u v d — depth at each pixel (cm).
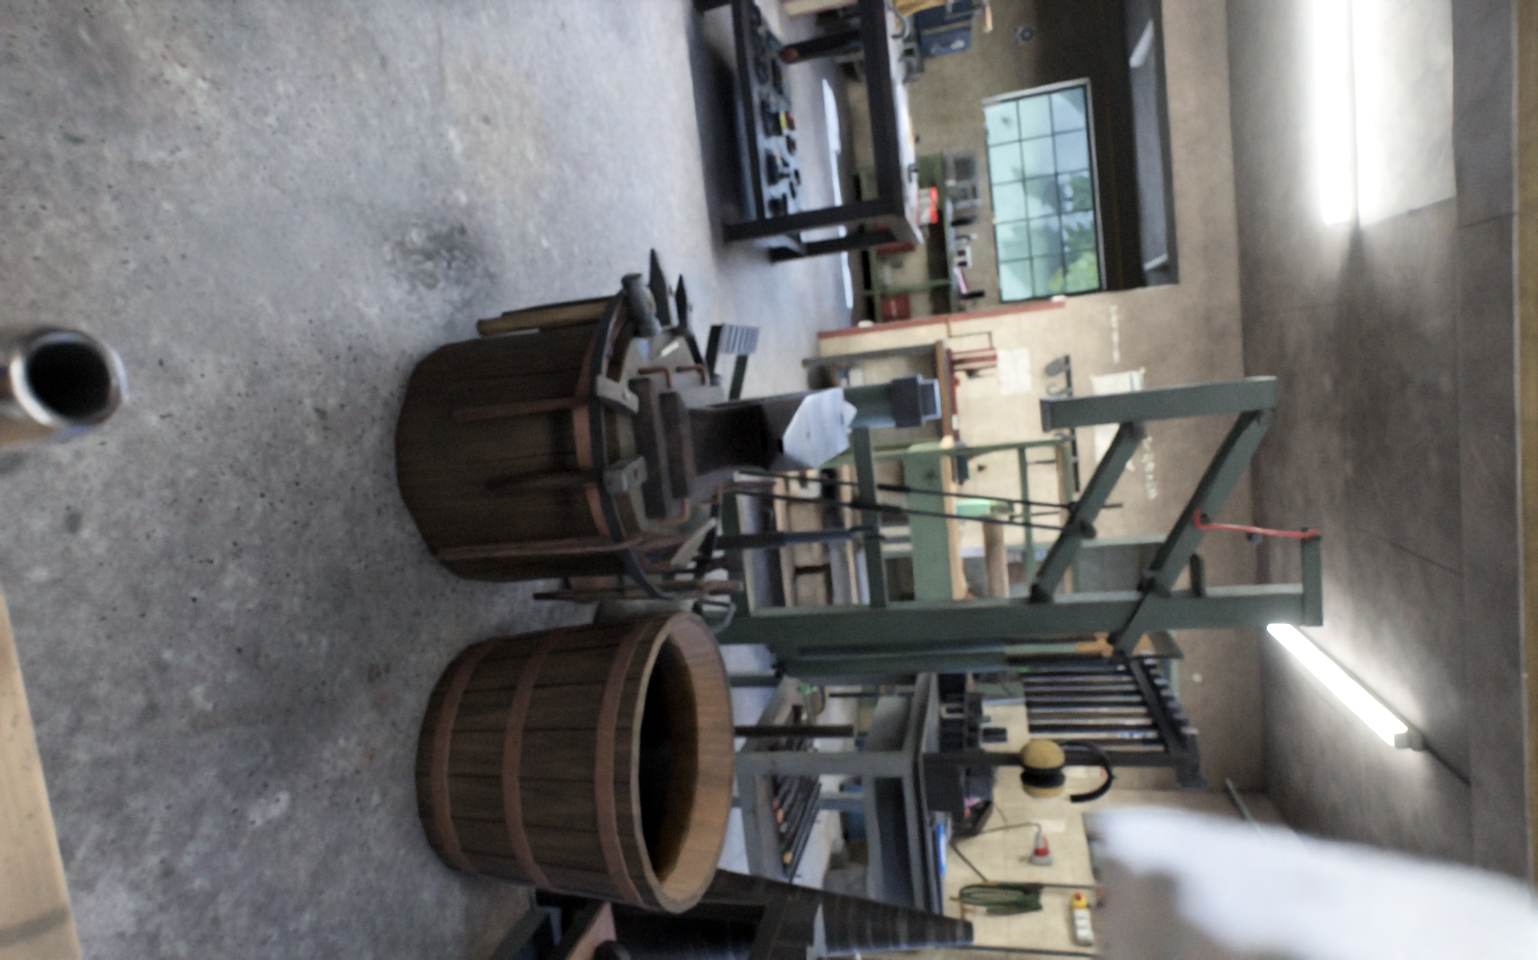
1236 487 525.5
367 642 147.9
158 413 114.0
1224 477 214.5
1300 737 473.0
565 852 146.3
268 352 132.5
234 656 122.1
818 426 149.7
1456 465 291.4
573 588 218.3
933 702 250.7
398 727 153.5
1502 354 208.9
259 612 126.9
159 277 115.8
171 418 115.8
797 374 508.7
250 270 130.5
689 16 361.4
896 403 233.7
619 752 141.6
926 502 366.8
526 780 147.1
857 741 587.3
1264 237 459.6
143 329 113.0
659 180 308.7
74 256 105.2
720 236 377.8
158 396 114.2
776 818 240.2
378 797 147.2
